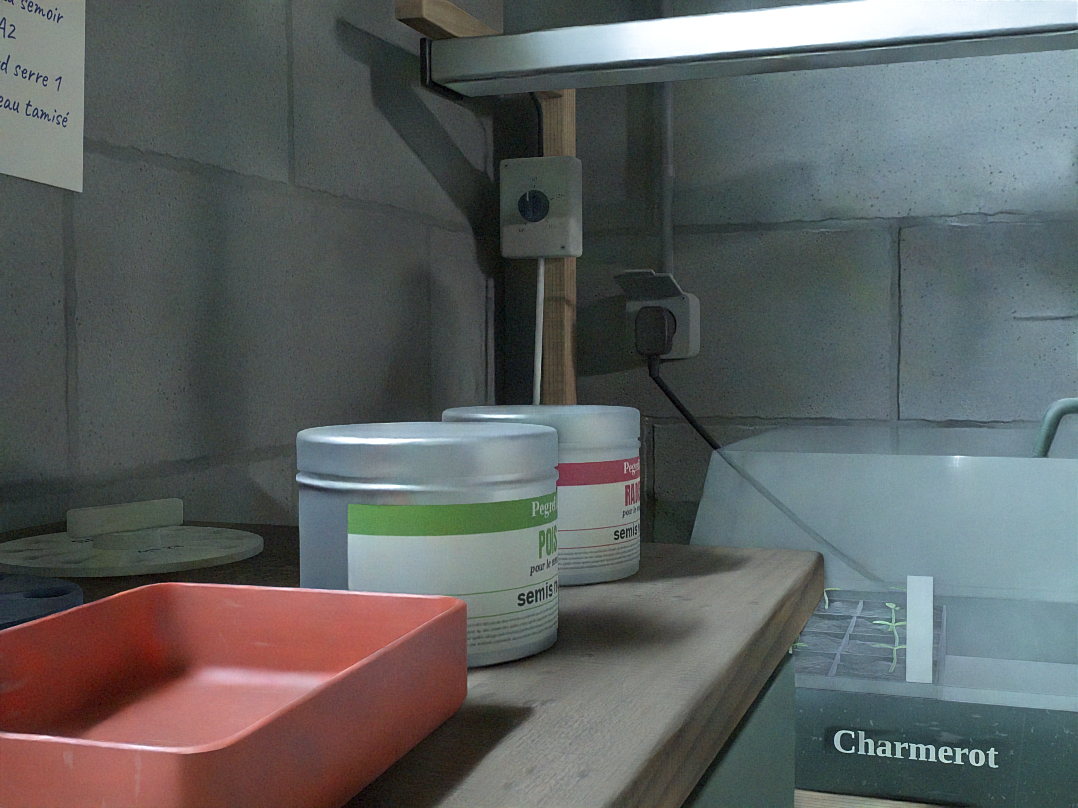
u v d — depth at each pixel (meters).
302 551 0.411
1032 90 1.207
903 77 1.247
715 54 0.973
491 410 0.559
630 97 1.341
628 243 1.348
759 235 1.301
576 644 0.420
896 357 1.259
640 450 1.353
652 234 1.339
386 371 1.128
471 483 0.386
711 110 1.313
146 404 0.810
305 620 0.361
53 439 0.730
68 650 0.332
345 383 1.057
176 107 0.837
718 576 0.543
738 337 1.312
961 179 1.232
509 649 0.395
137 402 0.801
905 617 1.017
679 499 1.340
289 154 0.971
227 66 0.892
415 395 1.185
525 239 1.280
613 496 0.530
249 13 0.917
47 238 0.724
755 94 1.296
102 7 0.767
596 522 0.525
